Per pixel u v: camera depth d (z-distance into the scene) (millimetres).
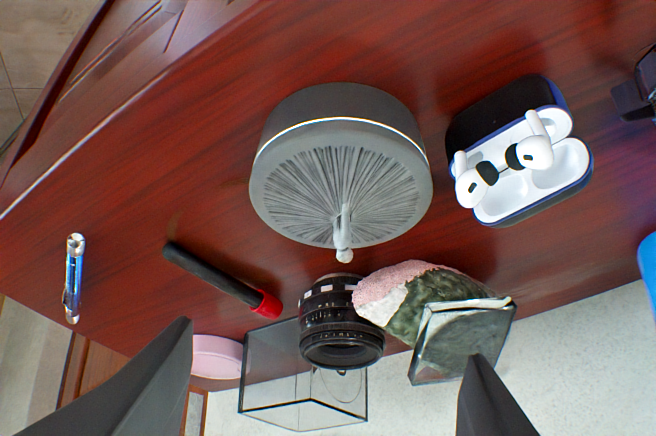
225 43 215
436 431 438
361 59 221
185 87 235
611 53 206
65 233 337
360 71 226
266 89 236
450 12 199
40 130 463
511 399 86
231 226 325
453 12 198
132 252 354
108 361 1020
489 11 196
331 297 340
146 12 386
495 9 195
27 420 1153
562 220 311
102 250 353
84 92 385
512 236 326
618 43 201
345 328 327
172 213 315
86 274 383
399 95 237
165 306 420
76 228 332
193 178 288
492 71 222
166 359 87
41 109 470
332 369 366
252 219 318
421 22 204
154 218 320
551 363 406
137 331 468
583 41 203
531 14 195
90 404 70
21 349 1375
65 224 328
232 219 319
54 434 62
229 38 213
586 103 232
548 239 328
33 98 1422
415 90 234
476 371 96
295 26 208
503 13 196
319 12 202
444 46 213
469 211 306
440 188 290
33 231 337
